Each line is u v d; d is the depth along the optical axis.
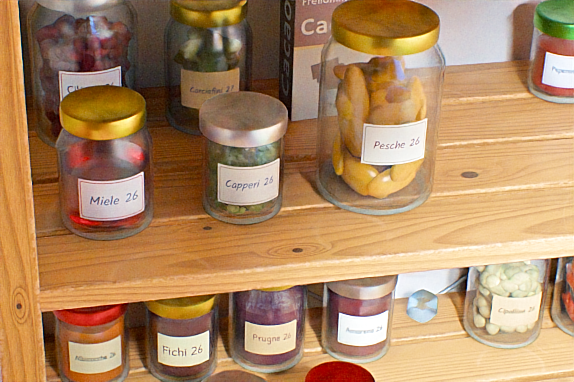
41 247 1.006
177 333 1.265
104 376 1.277
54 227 1.030
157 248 1.009
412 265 1.021
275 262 0.998
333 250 1.014
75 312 1.232
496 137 1.176
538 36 1.244
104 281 0.970
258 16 1.236
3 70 0.864
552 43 1.229
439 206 1.074
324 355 1.343
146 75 1.241
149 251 1.005
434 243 1.027
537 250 1.041
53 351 1.335
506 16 1.295
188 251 1.007
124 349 1.288
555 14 1.212
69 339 1.257
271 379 1.308
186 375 1.292
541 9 1.220
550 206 1.079
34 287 0.953
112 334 1.259
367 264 1.011
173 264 0.992
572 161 1.144
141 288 0.976
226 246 1.014
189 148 1.142
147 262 0.993
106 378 1.279
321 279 1.008
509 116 1.211
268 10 1.235
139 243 1.014
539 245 1.039
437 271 1.435
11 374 0.987
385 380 1.312
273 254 1.007
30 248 0.936
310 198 1.078
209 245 1.015
